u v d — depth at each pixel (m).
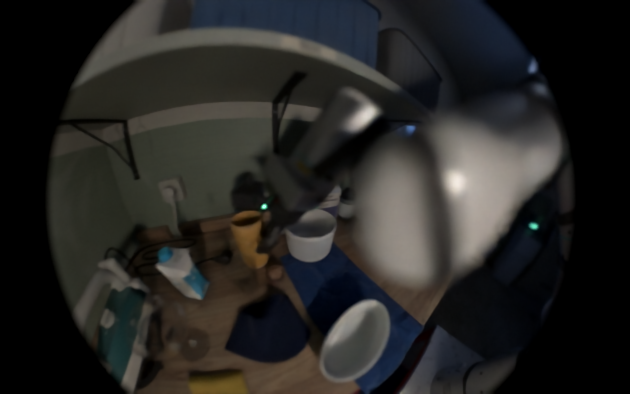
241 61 0.137
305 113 0.469
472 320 0.529
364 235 0.064
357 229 0.067
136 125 0.211
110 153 0.178
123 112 0.130
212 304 0.228
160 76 0.098
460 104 1.166
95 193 0.130
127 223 0.267
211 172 0.411
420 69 0.243
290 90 0.247
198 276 0.230
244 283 0.296
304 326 0.210
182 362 0.095
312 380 0.124
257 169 0.487
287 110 0.437
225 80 0.190
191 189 0.396
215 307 0.224
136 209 0.300
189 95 0.213
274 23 0.105
